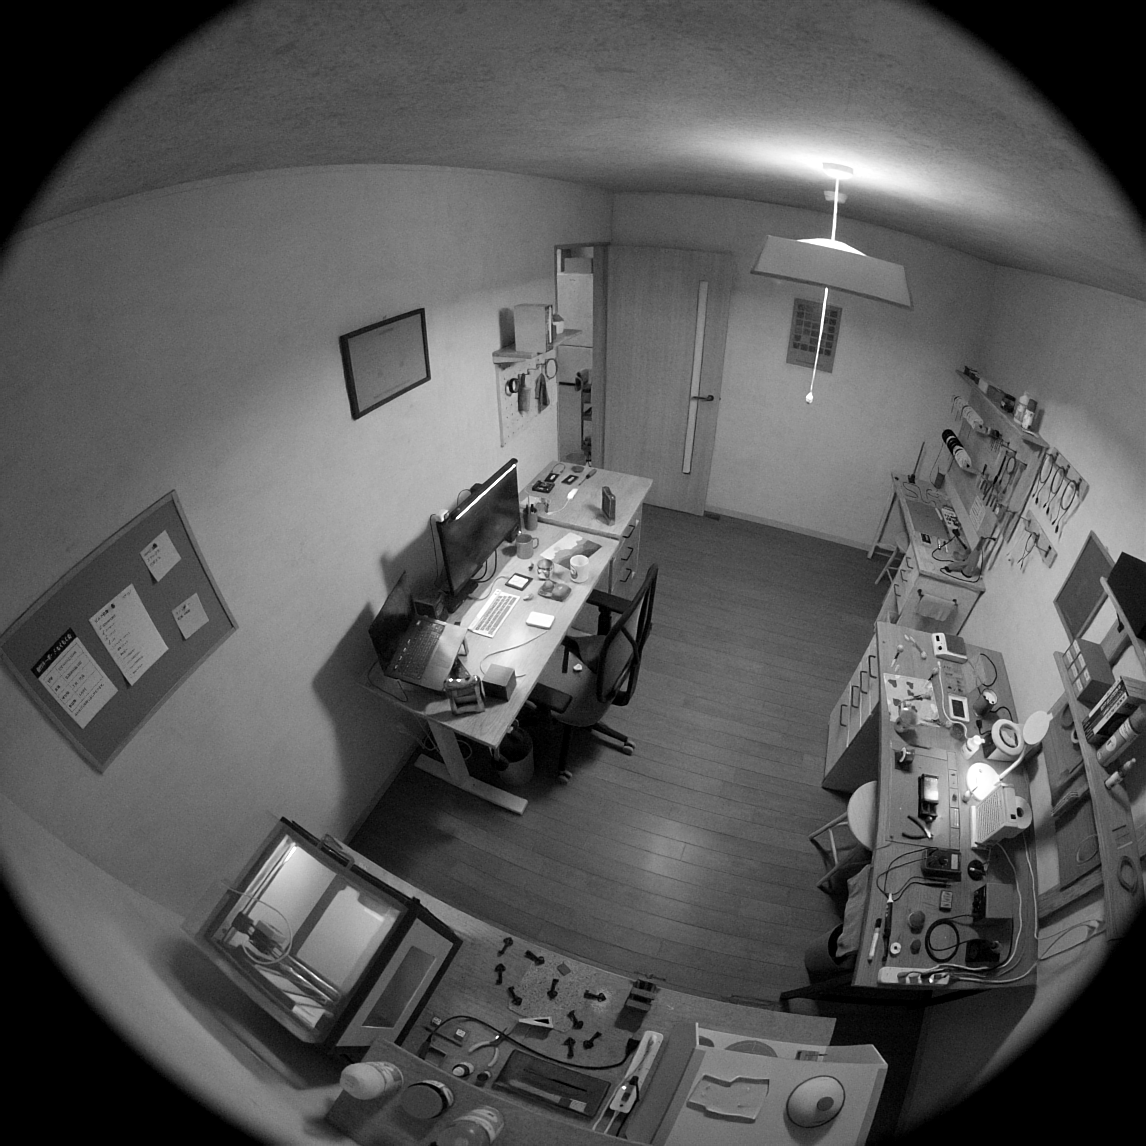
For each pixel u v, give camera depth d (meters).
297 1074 0.495
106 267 0.549
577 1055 0.769
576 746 2.311
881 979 0.799
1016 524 1.823
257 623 1.258
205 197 0.691
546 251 2.246
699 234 2.739
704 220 2.666
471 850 1.868
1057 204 0.465
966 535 2.445
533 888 1.742
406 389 1.626
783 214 2.441
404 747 2.168
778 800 2.028
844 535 3.576
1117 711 0.729
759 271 1.072
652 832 1.947
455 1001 0.872
